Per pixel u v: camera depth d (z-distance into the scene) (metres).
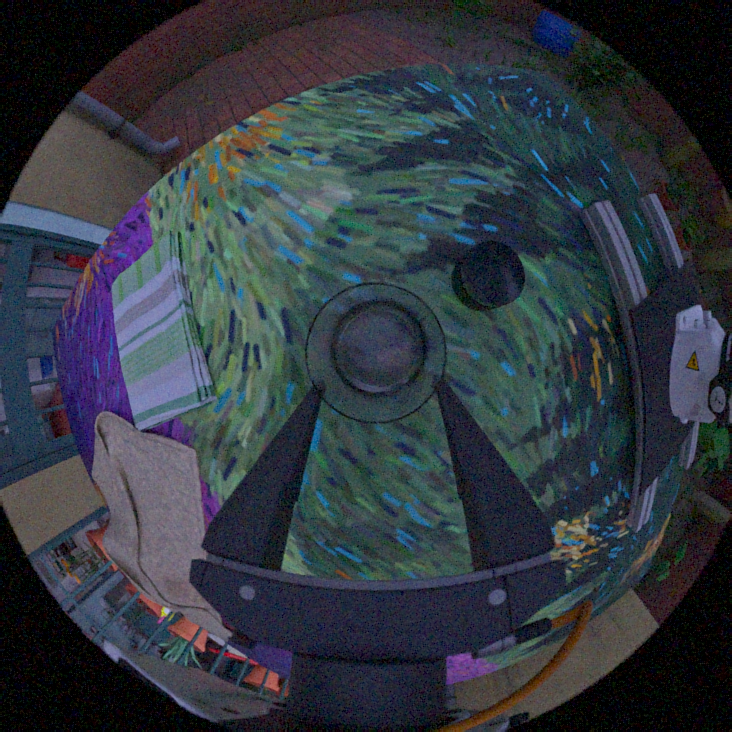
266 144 0.255
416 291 0.260
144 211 0.271
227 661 1.320
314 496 0.283
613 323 0.246
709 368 0.114
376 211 0.256
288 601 0.056
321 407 0.274
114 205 0.693
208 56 0.902
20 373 0.225
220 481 0.290
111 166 0.613
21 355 0.237
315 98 0.245
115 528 0.266
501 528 0.076
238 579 0.060
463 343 0.261
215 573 0.061
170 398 0.262
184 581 0.289
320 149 0.253
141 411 0.266
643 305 0.197
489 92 0.228
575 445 0.261
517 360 0.259
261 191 0.261
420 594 0.057
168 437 0.291
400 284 0.261
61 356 0.308
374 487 0.278
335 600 0.057
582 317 0.250
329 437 0.276
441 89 0.234
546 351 0.256
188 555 0.298
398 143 0.247
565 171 0.233
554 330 0.254
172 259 0.253
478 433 0.124
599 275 0.243
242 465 0.286
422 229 0.255
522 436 0.264
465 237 0.253
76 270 0.554
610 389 0.253
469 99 0.233
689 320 0.179
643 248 0.230
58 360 0.310
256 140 0.255
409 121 0.243
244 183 0.261
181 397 0.258
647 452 0.208
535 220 0.245
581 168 0.230
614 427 0.255
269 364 0.274
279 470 0.112
